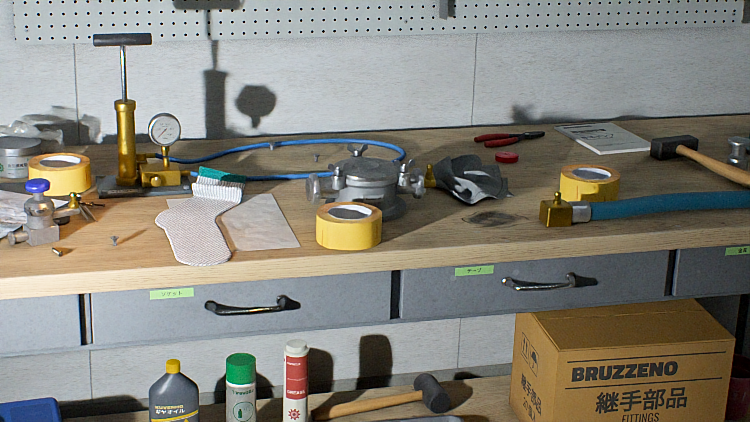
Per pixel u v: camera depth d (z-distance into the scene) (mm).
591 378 2774
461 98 3072
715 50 3207
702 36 3184
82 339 2268
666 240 2430
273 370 3189
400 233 2371
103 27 2770
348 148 2521
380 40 2970
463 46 3028
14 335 2217
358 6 2903
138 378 3101
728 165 2716
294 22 2877
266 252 2262
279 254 2255
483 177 2594
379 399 3045
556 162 2815
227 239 2314
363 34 2928
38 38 2743
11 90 2789
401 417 3038
